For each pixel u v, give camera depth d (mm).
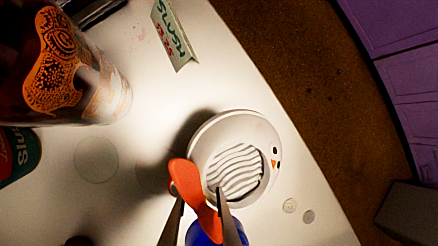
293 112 1198
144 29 284
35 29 71
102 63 145
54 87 88
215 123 174
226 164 186
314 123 1224
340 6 1158
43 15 75
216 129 168
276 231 321
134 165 282
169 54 284
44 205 256
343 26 1274
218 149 159
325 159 1241
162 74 289
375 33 1069
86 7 236
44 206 256
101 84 144
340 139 1262
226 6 1126
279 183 321
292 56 1198
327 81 1243
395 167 1372
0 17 51
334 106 1252
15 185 247
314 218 332
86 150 270
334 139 1253
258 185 218
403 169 1393
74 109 121
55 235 259
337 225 344
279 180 321
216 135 164
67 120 128
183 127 295
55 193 260
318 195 335
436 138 1031
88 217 269
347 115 1272
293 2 1203
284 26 1190
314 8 1232
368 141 1310
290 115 1194
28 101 79
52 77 84
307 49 1217
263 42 1165
